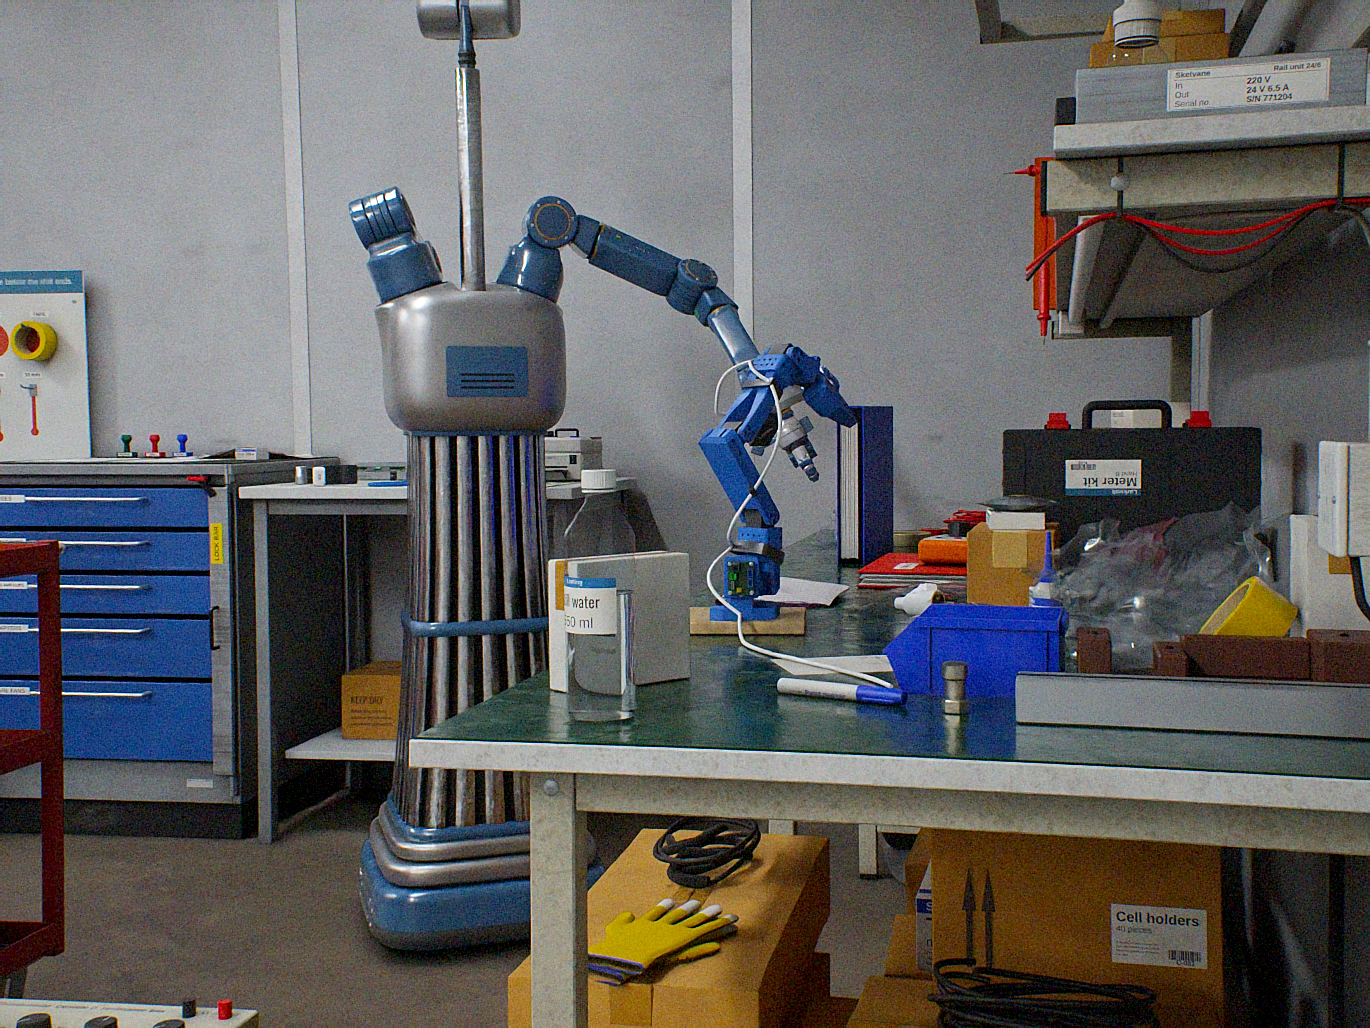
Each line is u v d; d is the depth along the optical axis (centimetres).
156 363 466.5
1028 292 411.6
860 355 421.8
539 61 436.7
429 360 315.6
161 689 402.6
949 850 182.4
